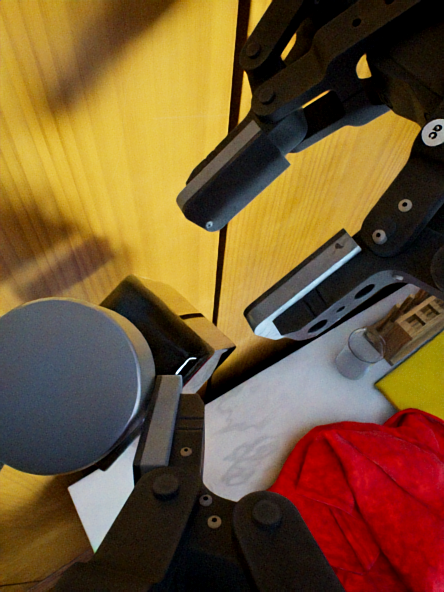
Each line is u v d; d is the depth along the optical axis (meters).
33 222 0.220
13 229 0.216
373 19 0.110
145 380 0.100
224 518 0.078
